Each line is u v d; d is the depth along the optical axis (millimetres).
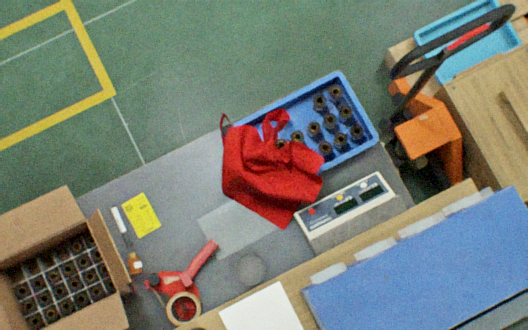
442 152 2563
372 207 1931
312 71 2900
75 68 2909
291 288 1416
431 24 2712
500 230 1203
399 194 2030
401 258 1196
